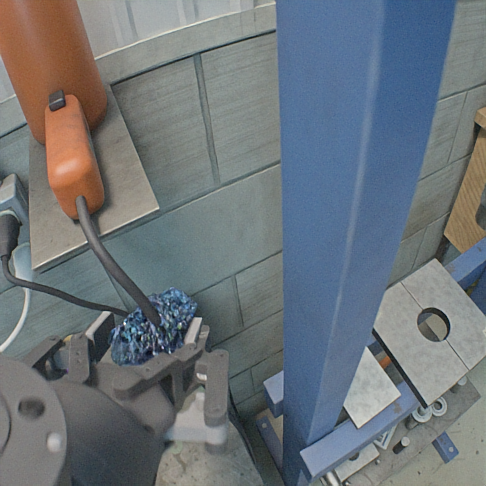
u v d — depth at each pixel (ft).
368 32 0.412
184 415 0.597
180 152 1.637
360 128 0.510
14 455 0.203
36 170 0.994
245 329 2.902
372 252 0.730
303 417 1.572
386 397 1.804
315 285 0.897
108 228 0.814
